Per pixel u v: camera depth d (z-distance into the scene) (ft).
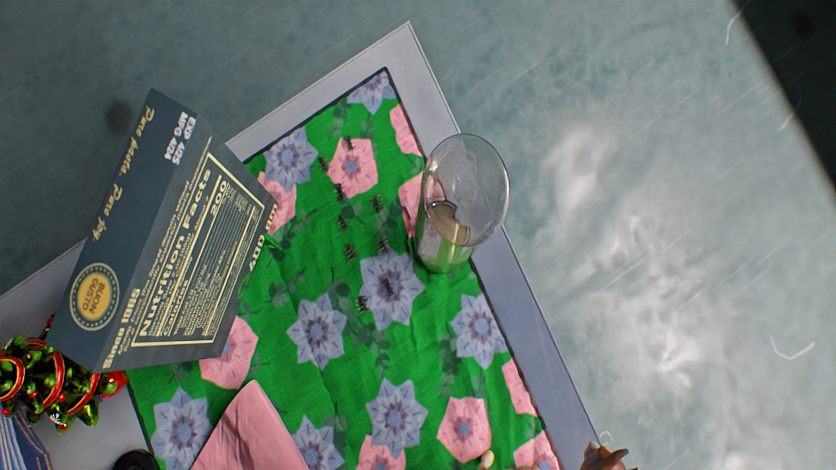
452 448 1.406
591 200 3.516
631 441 3.304
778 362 3.368
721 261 3.459
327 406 1.421
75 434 1.414
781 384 3.349
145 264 0.870
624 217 3.500
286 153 1.517
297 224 1.488
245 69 3.644
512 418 1.417
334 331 1.449
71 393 1.215
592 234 3.485
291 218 1.491
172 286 0.998
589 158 3.555
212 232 1.100
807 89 3.623
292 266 1.470
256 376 1.432
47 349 1.146
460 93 3.618
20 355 1.117
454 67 3.644
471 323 1.451
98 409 1.423
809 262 3.457
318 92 1.546
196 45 3.669
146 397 1.424
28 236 3.486
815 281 3.439
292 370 1.434
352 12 3.701
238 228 1.243
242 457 1.349
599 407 3.333
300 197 1.500
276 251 1.476
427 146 1.523
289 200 1.499
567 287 3.437
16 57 3.661
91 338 0.829
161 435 1.411
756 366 3.365
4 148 3.570
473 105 3.606
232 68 3.645
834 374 3.356
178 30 3.685
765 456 3.288
